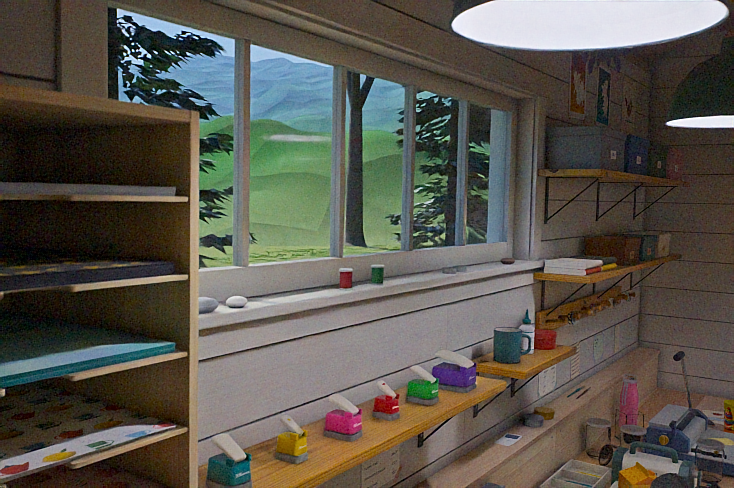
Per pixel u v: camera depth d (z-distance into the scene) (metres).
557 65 2.476
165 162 0.749
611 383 2.881
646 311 3.598
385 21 1.560
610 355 3.226
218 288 1.294
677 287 3.510
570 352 2.208
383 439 1.354
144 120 0.716
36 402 0.808
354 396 1.572
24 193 0.597
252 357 1.297
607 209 3.060
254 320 1.279
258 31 1.341
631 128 3.292
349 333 1.543
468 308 2.013
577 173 2.271
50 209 0.872
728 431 2.861
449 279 1.833
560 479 2.350
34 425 0.729
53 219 0.869
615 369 3.125
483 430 2.143
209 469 1.116
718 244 3.398
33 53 0.927
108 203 0.807
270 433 1.350
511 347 1.995
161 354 0.725
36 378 0.616
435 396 1.599
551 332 2.220
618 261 2.696
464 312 1.994
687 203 3.480
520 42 0.959
